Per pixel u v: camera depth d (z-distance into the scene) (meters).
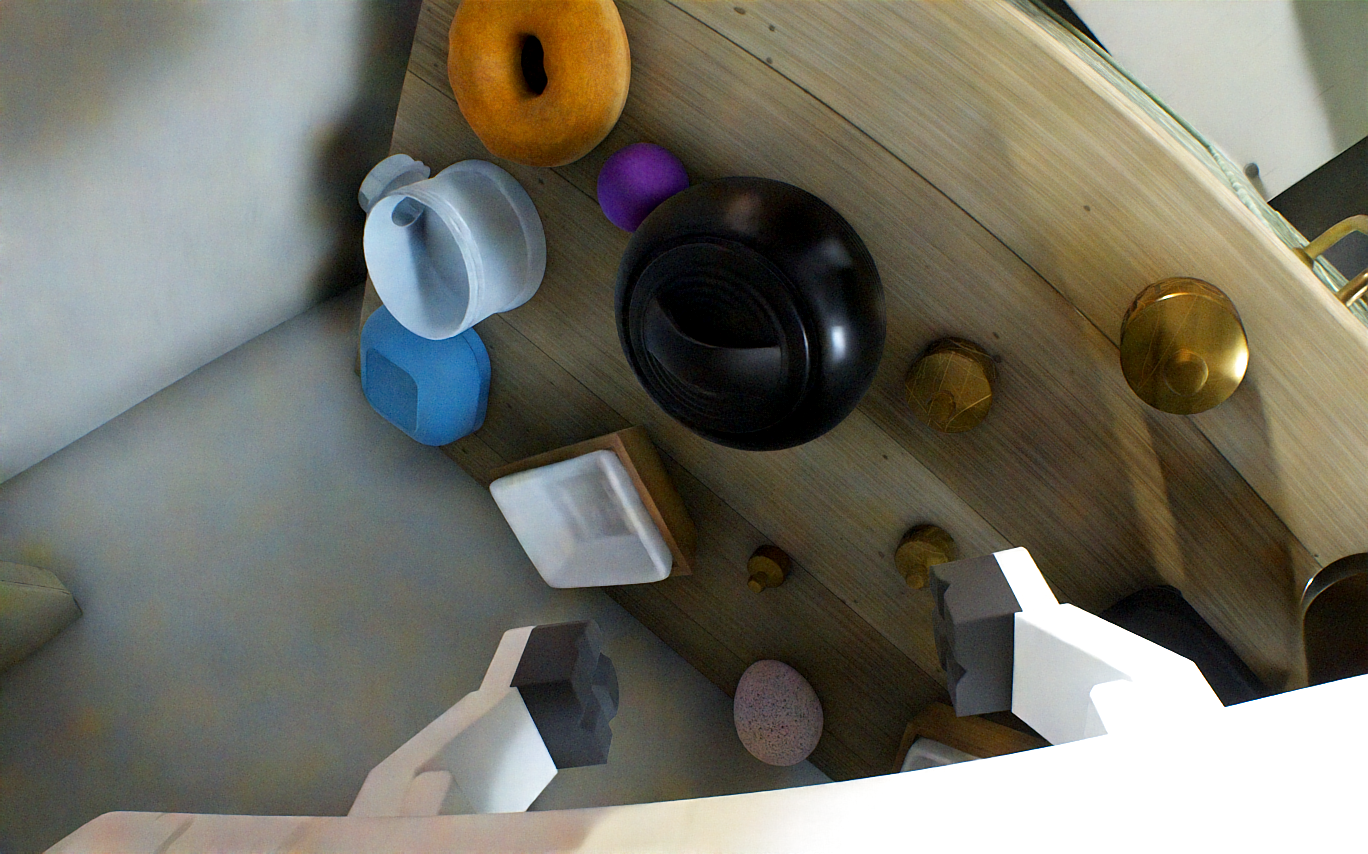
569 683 0.103
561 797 0.460
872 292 0.259
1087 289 0.268
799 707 0.461
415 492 0.534
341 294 0.604
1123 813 0.052
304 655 0.436
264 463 0.491
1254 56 0.709
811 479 0.399
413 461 0.548
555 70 0.291
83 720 0.351
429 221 0.410
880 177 0.287
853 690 0.480
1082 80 0.224
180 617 0.410
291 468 0.499
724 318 0.262
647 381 0.310
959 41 0.238
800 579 0.446
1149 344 0.244
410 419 0.482
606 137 0.338
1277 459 0.259
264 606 0.440
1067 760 0.059
